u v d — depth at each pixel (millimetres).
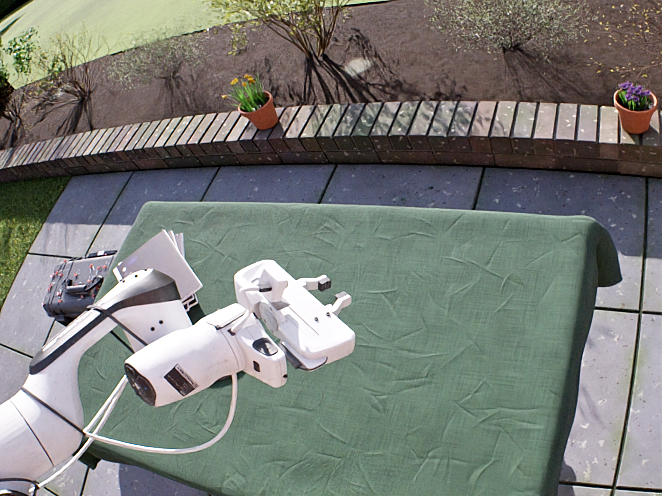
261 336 703
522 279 1049
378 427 962
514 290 1041
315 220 1235
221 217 1314
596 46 2436
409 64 2635
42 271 2525
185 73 3165
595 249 1097
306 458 958
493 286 1056
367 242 1174
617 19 2533
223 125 2419
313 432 982
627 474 1463
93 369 1173
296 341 727
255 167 2465
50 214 2773
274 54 2993
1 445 496
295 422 999
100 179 2786
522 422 909
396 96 2503
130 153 2580
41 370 578
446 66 2544
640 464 1468
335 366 1042
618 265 1225
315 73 2765
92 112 3295
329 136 2193
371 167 2289
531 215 1116
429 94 2464
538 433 889
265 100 2252
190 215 1347
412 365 1010
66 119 3395
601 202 1959
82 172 2863
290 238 1228
